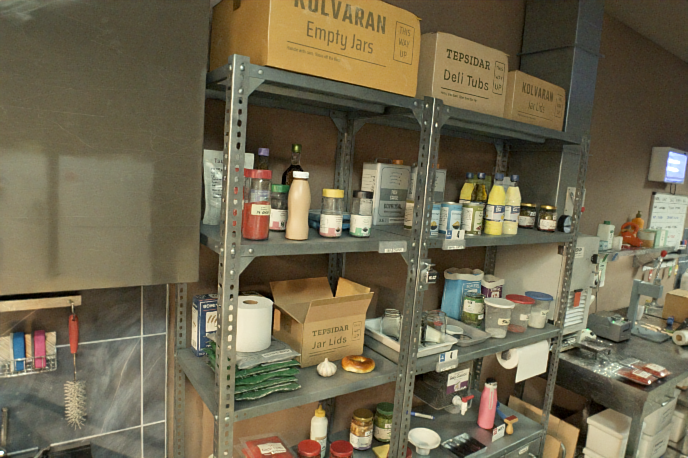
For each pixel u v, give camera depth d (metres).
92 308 1.281
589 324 2.767
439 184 1.794
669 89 3.263
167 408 1.463
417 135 1.899
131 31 0.943
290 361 1.205
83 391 1.232
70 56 0.887
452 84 1.439
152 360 1.402
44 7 0.849
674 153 3.214
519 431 1.963
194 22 1.013
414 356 1.423
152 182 1.016
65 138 0.906
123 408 1.372
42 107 0.874
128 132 0.972
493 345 1.679
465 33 1.969
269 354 1.186
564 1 1.985
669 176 3.207
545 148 2.083
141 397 1.400
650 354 2.465
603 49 2.644
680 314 3.253
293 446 1.743
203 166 1.412
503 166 2.257
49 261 0.922
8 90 0.838
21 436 1.220
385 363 1.448
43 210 0.903
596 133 2.733
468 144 2.086
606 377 2.131
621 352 2.471
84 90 0.911
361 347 1.496
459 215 1.494
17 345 1.123
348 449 1.547
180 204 1.060
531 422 2.045
